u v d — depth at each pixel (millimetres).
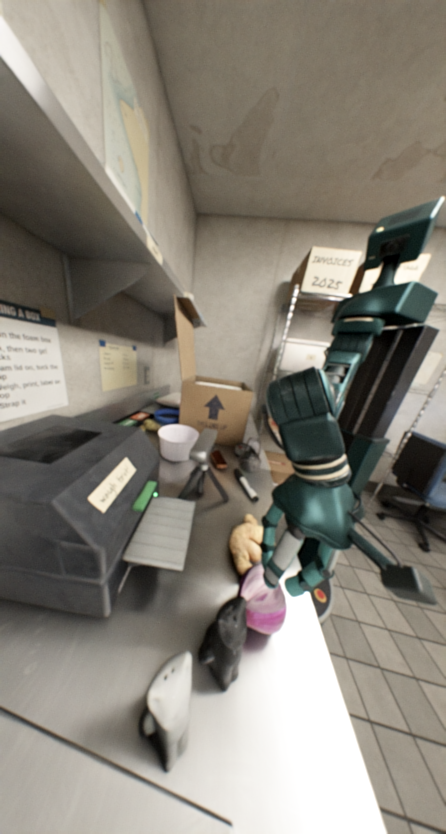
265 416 230
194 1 621
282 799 152
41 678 190
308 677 214
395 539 1497
